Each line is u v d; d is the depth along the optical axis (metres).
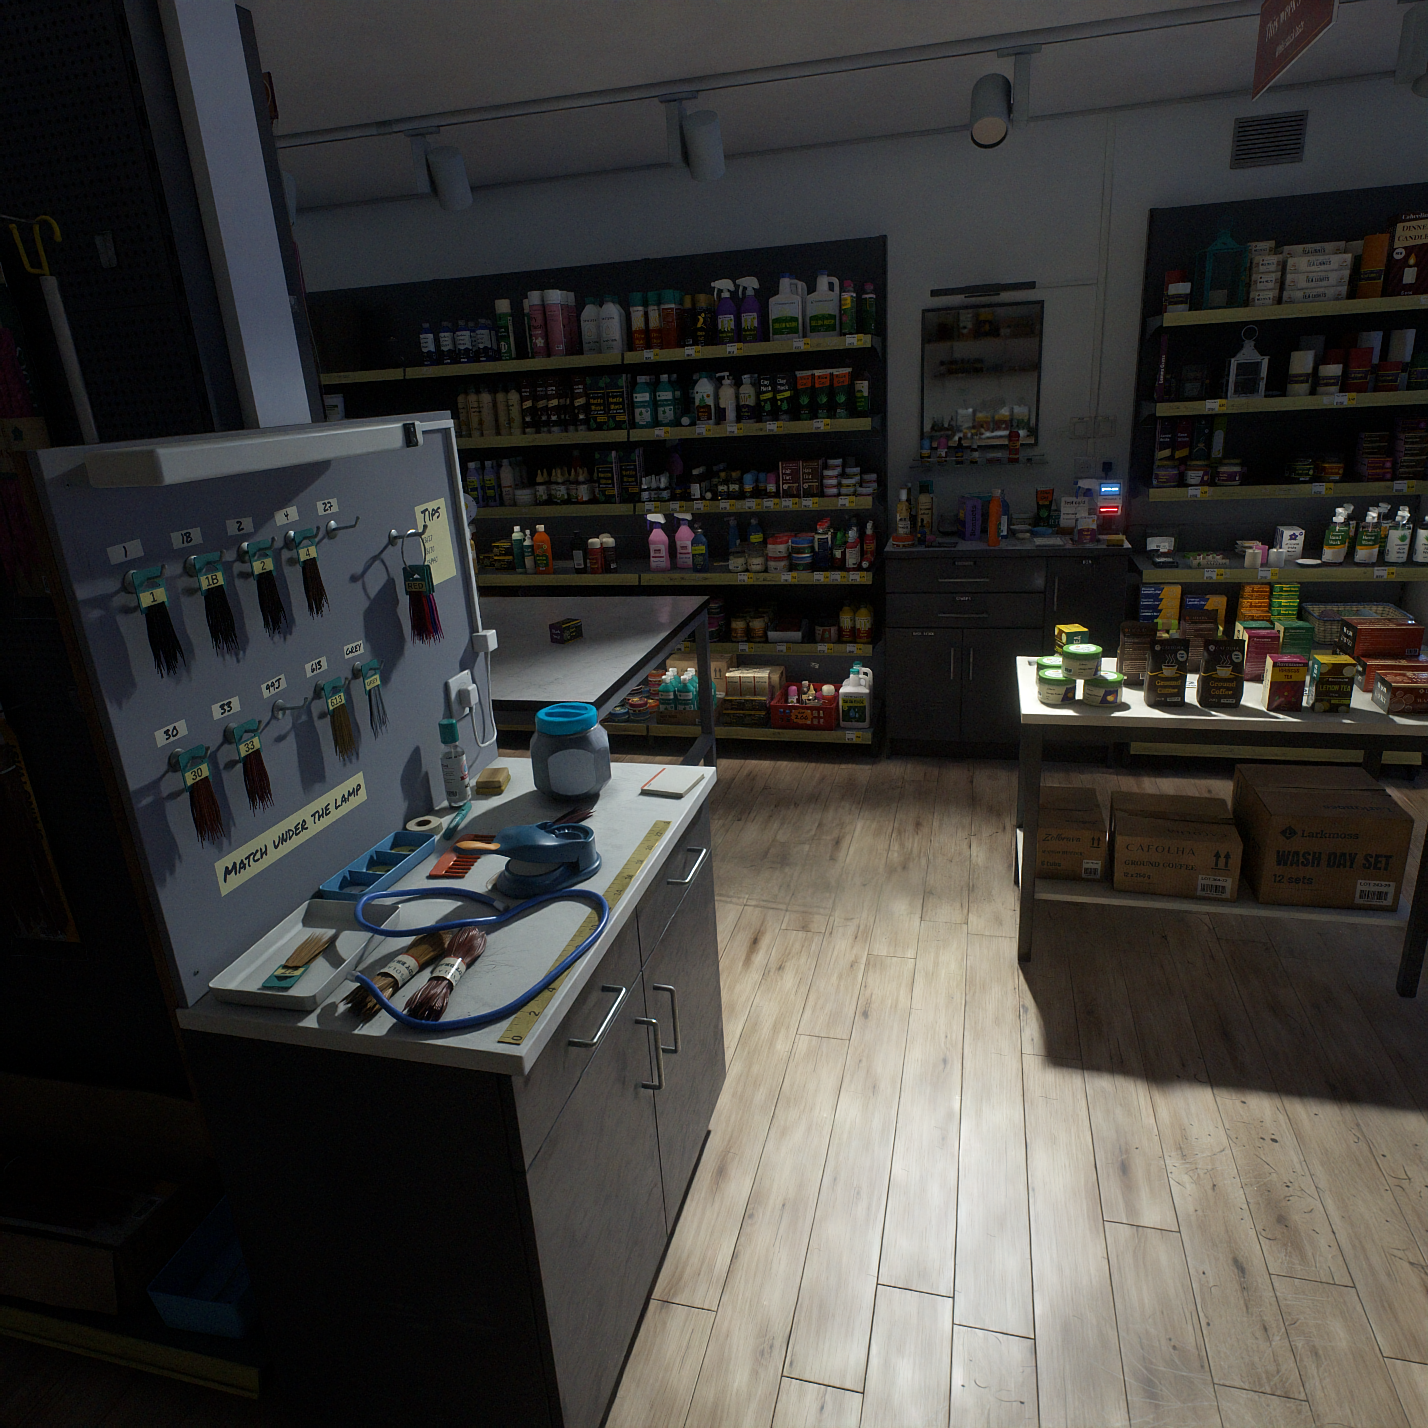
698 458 4.386
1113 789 3.760
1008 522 3.935
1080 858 2.708
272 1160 1.331
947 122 3.727
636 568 4.379
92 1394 1.686
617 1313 1.555
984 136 2.827
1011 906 3.003
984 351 4.022
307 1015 1.253
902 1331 1.706
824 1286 1.798
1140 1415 1.547
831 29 2.624
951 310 4.006
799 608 4.491
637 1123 1.622
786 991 2.661
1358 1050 2.307
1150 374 3.814
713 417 3.972
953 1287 1.780
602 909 1.441
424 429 1.755
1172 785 3.763
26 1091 1.921
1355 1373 1.589
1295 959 2.660
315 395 1.584
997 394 4.062
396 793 1.725
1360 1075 2.228
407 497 1.731
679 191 4.145
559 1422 1.357
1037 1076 2.288
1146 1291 1.750
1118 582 3.690
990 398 4.074
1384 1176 1.958
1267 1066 2.274
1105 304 3.871
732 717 4.308
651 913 1.660
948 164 3.855
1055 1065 2.320
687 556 4.302
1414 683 2.287
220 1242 1.770
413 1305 1.354
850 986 2.665
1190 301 3.700
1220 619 3.930
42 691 1.627
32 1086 1.912
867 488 3.880
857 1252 1.863
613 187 4.208
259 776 1.356
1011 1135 2.120
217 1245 1.763
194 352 1.349
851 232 4.024
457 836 1.731
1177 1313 1.706
